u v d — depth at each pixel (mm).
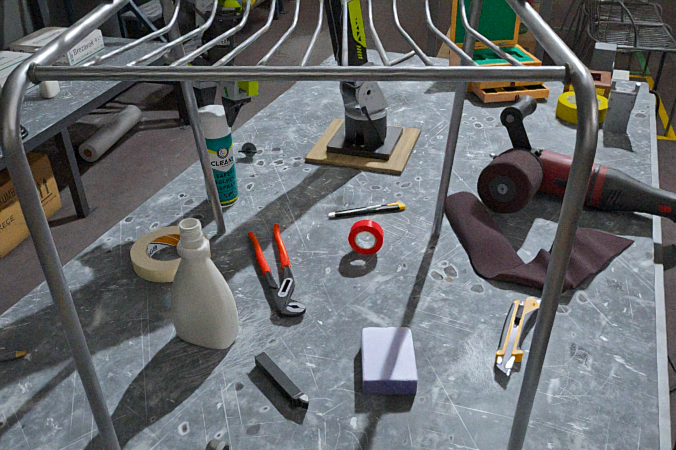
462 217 1108
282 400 794
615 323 908
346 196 1218
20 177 497
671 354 1947
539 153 1162
